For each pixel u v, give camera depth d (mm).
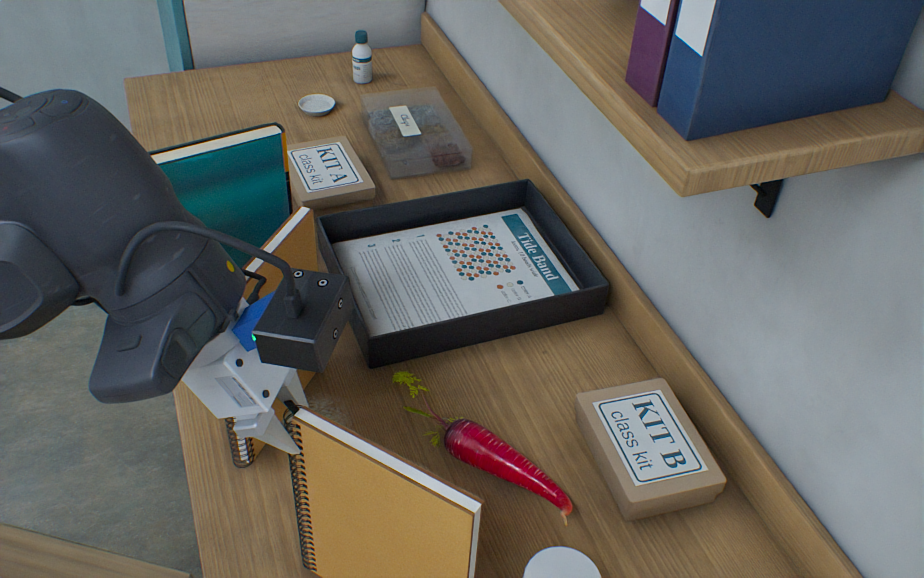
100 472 1964
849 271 731
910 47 629
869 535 771
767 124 596
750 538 880
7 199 534
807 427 823
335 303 599
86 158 530
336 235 1192
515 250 1194
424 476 652
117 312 586
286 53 1613
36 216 538
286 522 868
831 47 574
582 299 1087
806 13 547
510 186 1250
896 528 738
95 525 1862
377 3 1613
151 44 2469
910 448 705
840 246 735
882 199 682
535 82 1252
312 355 583
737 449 914
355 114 1464
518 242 1208
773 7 533
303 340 575
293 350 584
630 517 883
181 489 1941
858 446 762
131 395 568
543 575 739
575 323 1106
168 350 567
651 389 974
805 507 839
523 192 1266
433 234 1212
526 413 990
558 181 1243
